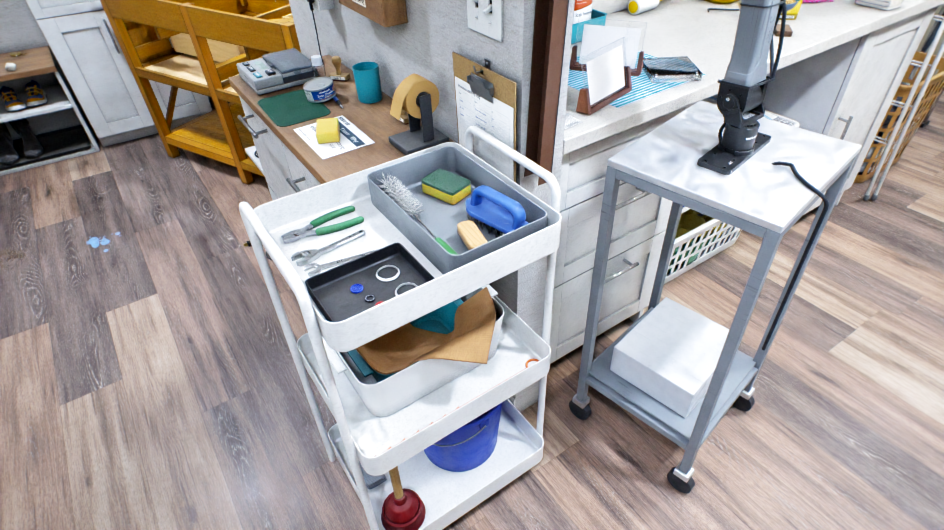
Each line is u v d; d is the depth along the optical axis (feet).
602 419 5.746
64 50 9.504
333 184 3.859
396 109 4.281
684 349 5.064
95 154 10.521
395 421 4.021
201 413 5.957
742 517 4.945
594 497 5.114
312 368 4.424
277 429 5.772
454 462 4.892
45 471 5.505
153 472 5.450
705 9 6.351
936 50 9.945
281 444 5.635
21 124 10.323
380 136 4.697
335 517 5.044
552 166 3.941
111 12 8.703
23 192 9.532
